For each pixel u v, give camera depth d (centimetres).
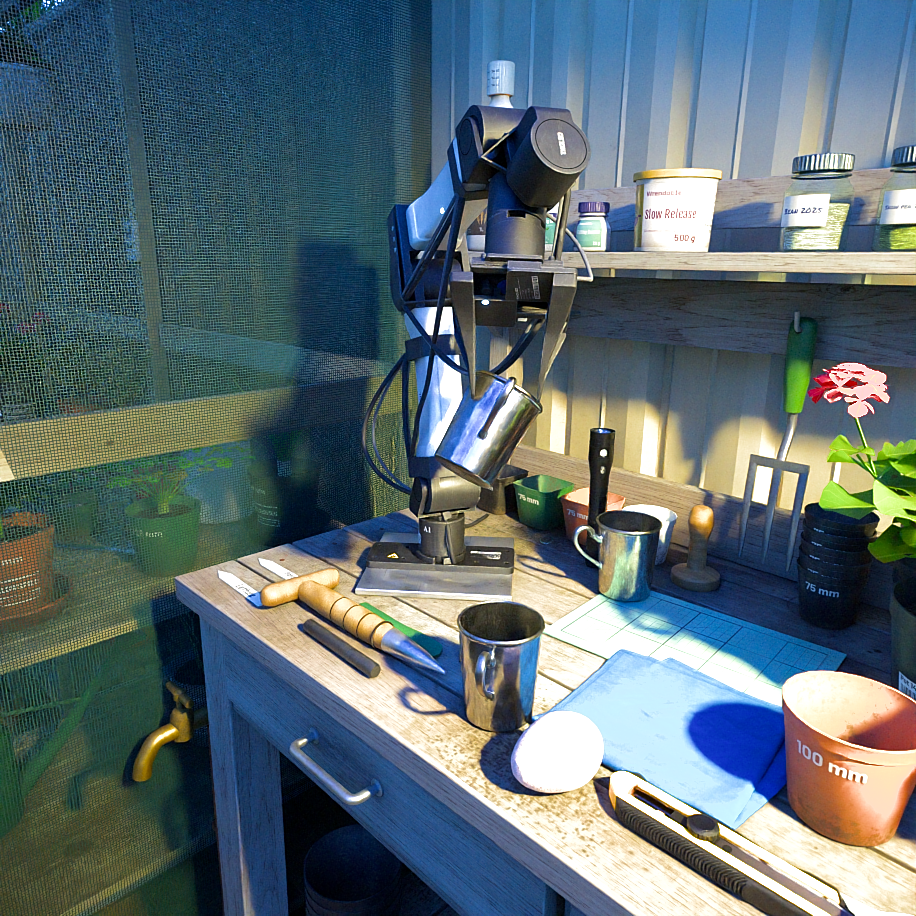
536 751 56.8
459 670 76.0
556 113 63.1
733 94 101.1
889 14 87.1
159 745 105.3
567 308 64.5
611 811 57.1
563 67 117.5
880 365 93.1
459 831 63.9
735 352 106.2
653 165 109.5
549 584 96.1
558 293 63.2
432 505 92.6
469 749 63.9
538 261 63.6
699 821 53.0
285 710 84.3
